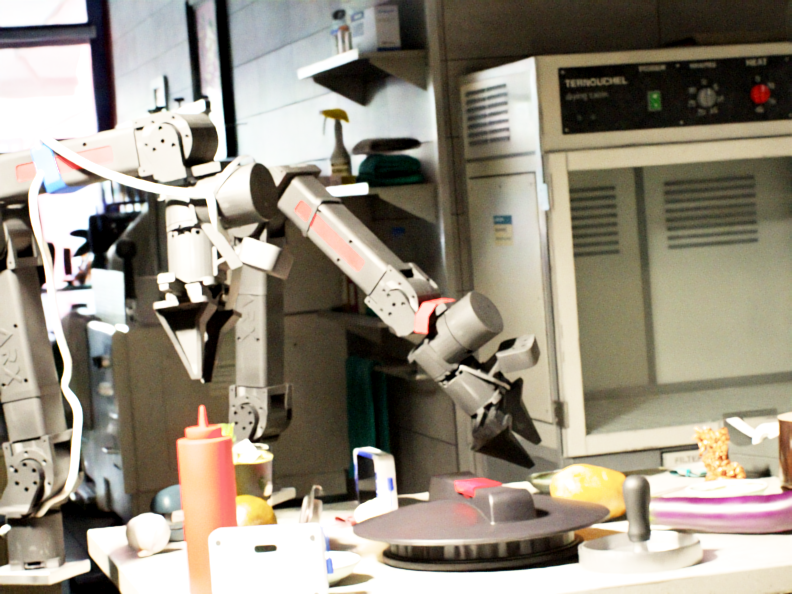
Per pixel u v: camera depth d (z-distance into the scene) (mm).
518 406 2718
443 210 5556
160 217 7502
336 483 6397
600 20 5659
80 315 7067
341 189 5833
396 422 6200
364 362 6050
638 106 4980
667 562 2119
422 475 5966
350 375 6150
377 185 5592
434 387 5770
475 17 5570
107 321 7076
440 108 5548
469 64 5568
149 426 6227
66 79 13244
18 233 2327
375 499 2518
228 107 8270
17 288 2317
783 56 5072
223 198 2193
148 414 6226
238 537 2090
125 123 11068
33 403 2314
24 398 2318
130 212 7945
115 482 6391
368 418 5996
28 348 2316
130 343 6207
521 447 2654
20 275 2325
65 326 7264
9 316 2319
